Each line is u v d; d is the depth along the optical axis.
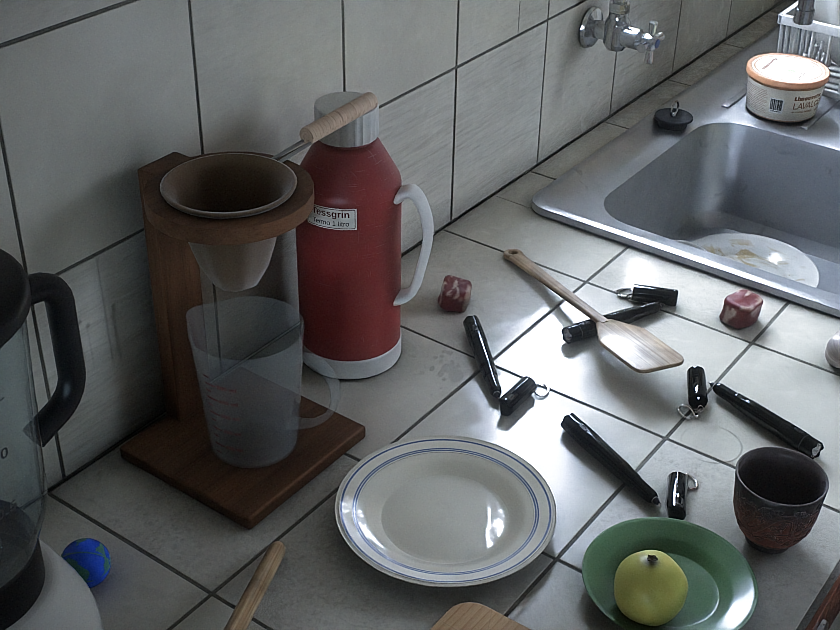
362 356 1.213
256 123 1.145
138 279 1.085
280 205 0.964
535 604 0.979
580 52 1.634
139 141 1.030
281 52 1.140
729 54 1.992
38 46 0.913
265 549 1.027
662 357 1.207
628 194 1.614
